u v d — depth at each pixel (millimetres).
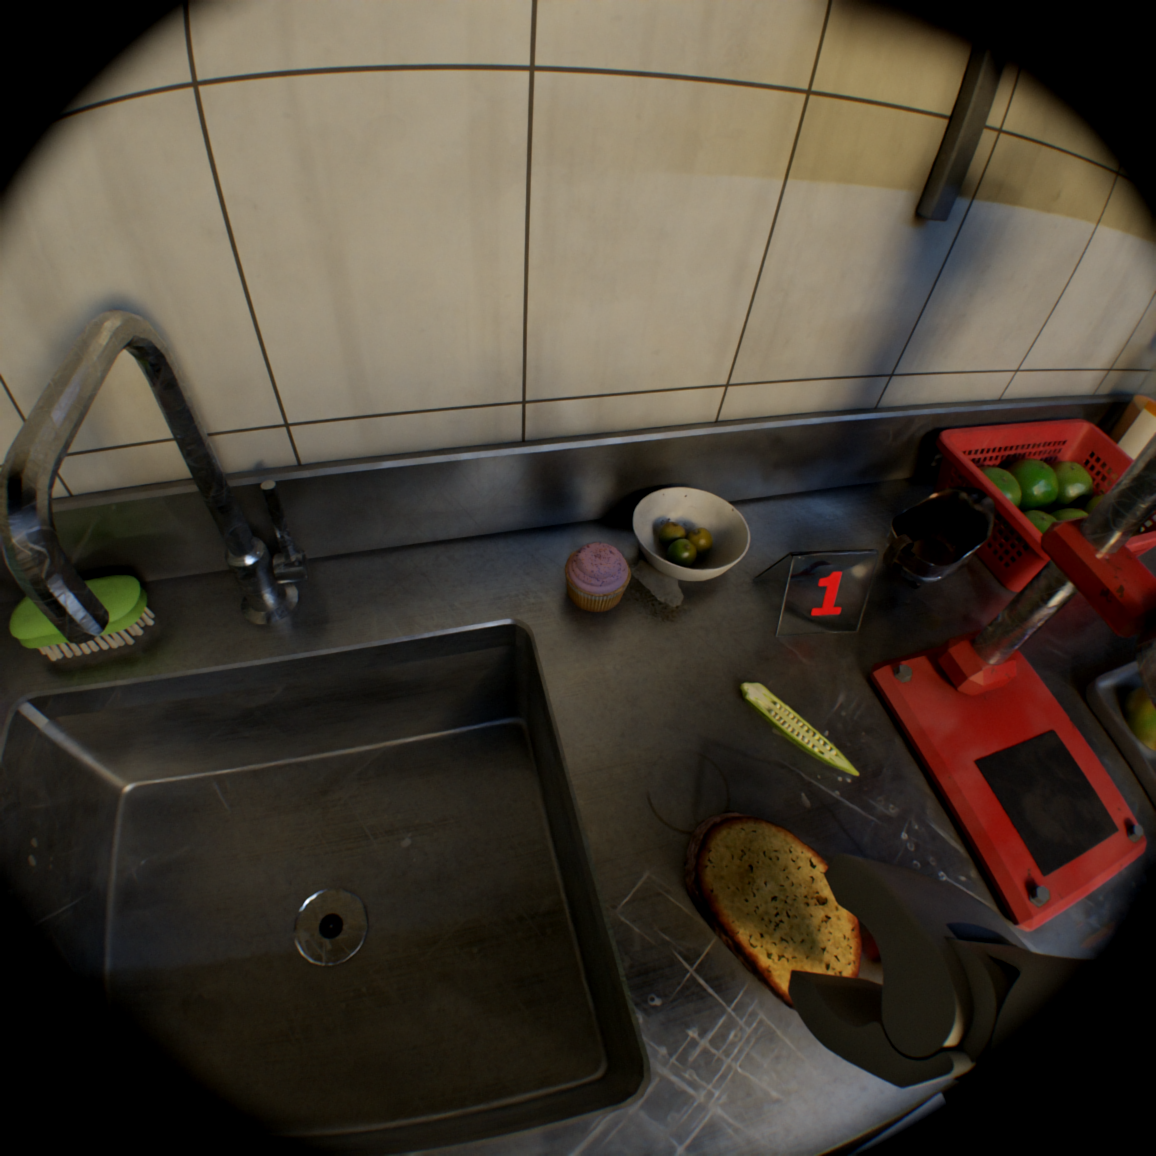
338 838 580
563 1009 493
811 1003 278
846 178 430
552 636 528
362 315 422
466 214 388
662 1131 294
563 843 532
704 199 420
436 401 492
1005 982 210
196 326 392
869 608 577
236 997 471
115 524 474
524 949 526
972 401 669
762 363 550
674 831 420
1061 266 543
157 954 484
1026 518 554
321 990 485
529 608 548
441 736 666
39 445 205
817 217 451
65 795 485
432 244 398
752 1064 321
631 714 482
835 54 358
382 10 288
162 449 454
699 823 423
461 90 331
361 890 549
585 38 325
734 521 588
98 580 477
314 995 481
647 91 356
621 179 396
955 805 427
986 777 435
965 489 566
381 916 534
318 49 294
